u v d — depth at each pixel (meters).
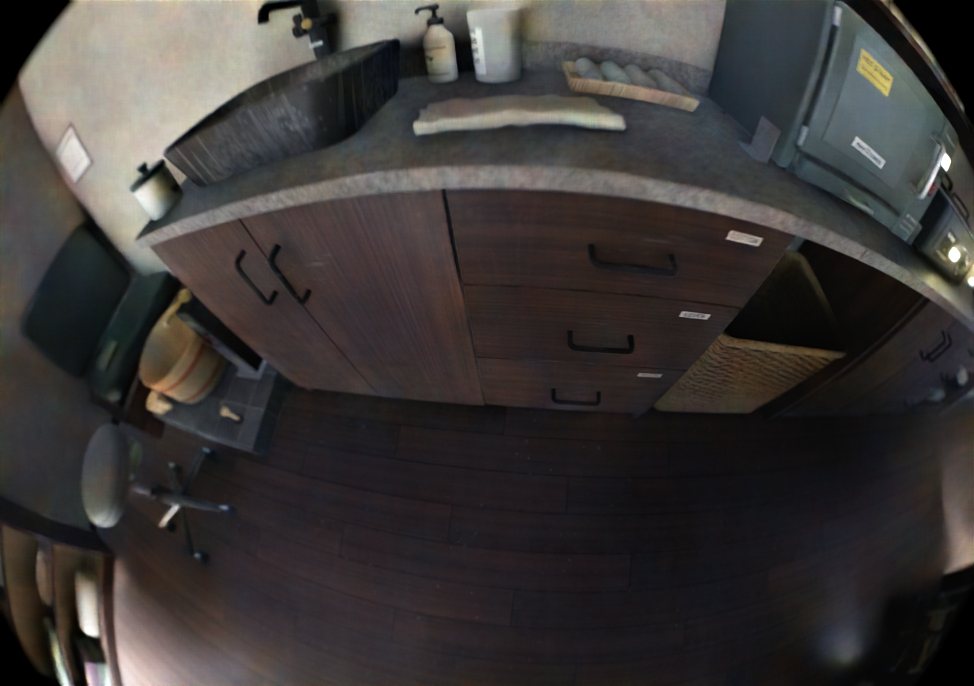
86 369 0.906
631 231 0.380
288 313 0.652
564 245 0.421
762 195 0.282
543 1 0.395
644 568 0.792
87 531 0.742
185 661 0.586
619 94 0.428
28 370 0.504
